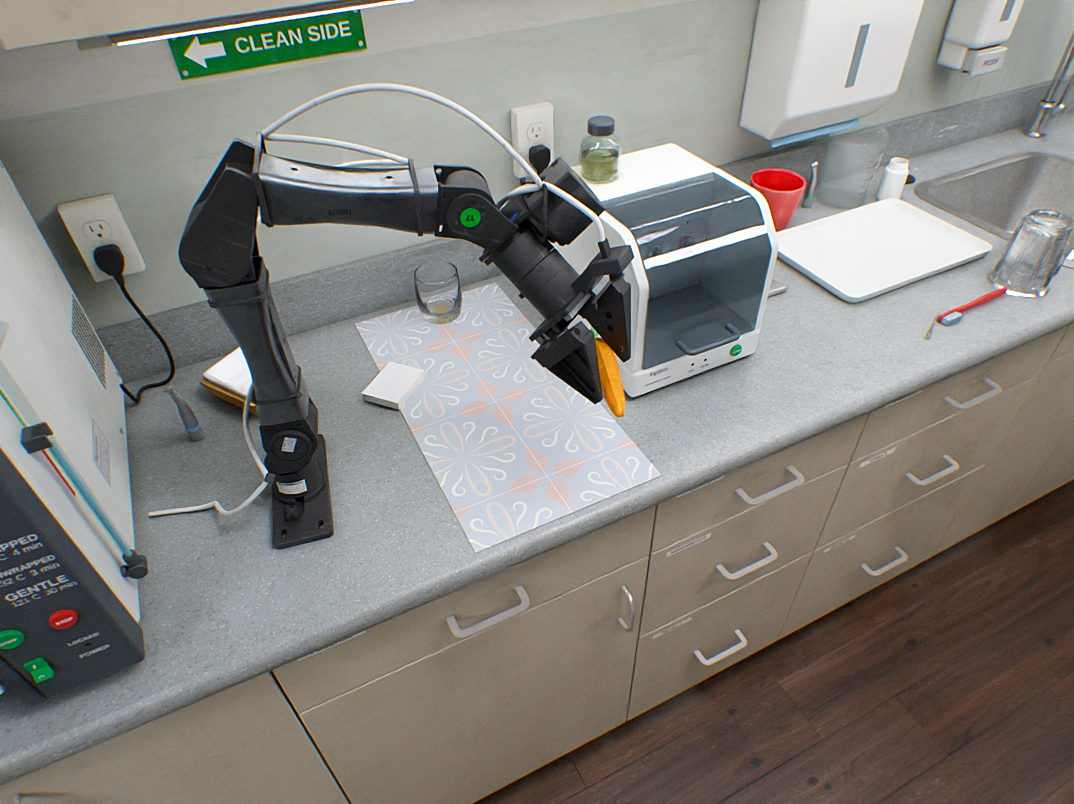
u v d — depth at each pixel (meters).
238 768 0.918
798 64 1.217
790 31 1.202
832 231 1.414
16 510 0.569
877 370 1.091
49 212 0.956
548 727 1.304
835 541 1.387
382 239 1.207
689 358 1.050
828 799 1.449
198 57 0.923
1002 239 1.376
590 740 1.446
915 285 1.265
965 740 1.525
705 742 1.545
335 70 1.011
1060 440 1.658
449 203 0.692
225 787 0.932
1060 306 1.201
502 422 1.031
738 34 1.277
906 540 1.584
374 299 1.249
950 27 1.475
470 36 1.067
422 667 0.971
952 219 1.443
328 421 1.049
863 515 1.371
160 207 1.017
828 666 1.665
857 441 1.163
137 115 0.935
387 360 1.153
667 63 1.248
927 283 1.269
